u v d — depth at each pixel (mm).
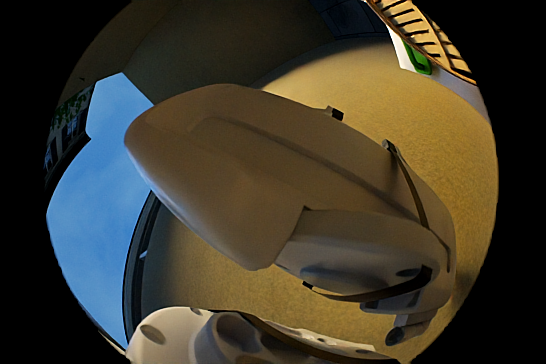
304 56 994
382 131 162
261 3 682
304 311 102
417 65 103
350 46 560
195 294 188
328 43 1073
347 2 345
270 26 957
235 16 793
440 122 90
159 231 505
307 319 94
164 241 405
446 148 78
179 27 696
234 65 1281
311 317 94
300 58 1006
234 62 1254
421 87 131
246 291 150
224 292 164
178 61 1054
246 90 65
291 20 897
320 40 1097
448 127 77
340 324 74
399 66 201
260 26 947
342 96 269
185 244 300
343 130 54
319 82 388
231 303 147
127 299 497
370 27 470
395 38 118
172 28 665
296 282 128
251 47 1145
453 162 65
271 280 144
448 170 71
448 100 73
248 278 161
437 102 97
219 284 178
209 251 234
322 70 456
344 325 71
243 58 1235
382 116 174
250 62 1285
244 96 59
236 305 142
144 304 272
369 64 292
